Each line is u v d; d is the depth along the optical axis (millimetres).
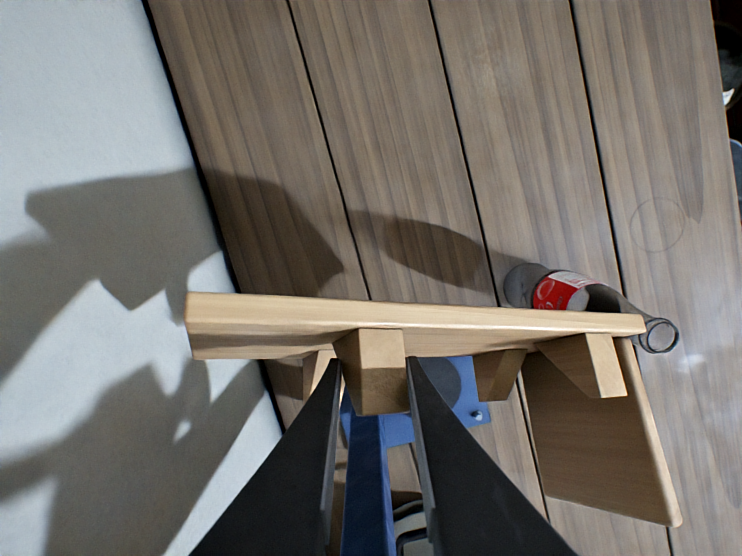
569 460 258
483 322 181
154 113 380
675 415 476
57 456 185
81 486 193
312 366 224
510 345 250
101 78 306
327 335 173
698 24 415
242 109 427
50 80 249
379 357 158
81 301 225
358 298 456
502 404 474
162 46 419
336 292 455
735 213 443
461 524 99
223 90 424
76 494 189
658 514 206
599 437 239
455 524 99
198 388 325
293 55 419
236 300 140
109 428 220
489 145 433
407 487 490
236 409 384
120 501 214
